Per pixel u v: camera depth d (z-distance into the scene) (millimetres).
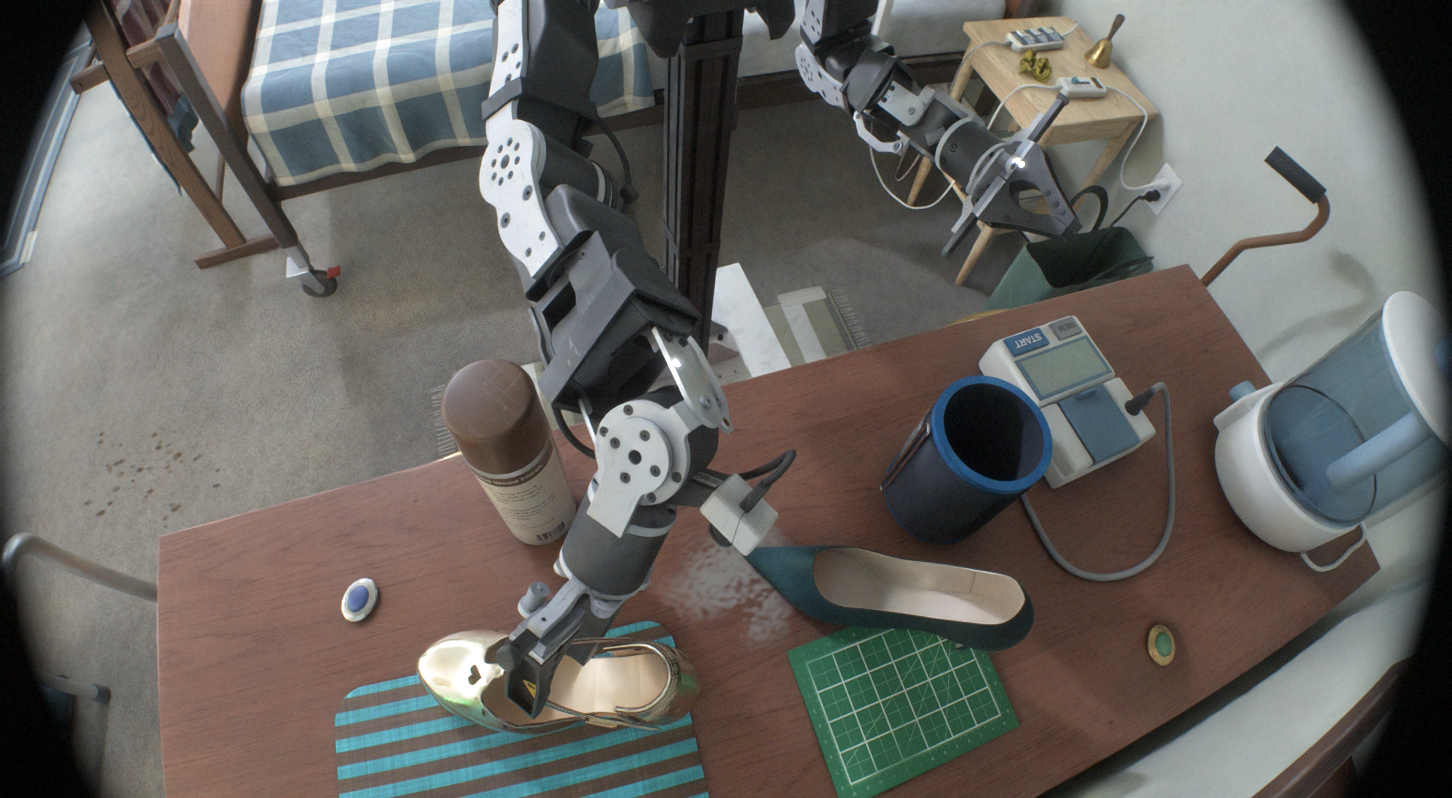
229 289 1717
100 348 1594
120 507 1398
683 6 544
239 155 1283
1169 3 1360
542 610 355
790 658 565
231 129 1250
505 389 428
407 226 1867
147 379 1564
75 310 1644
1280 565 643
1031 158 574
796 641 575
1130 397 667
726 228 1956
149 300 1680
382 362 1646
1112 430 645
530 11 455
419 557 582
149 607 1301
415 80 1337
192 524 1401
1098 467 669
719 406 395
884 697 555
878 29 1574
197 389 1564
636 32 1417
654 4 541
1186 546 646
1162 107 1467
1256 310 1366
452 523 600
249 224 1832
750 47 1558
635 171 2041
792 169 2101
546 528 566
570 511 591
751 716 542
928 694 559
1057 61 1513
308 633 541
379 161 1447
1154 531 652
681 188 762
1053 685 571
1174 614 610
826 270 1909
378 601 560
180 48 1052
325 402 1580
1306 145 1153
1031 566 624
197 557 560
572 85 475
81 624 1257
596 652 555
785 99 1723
